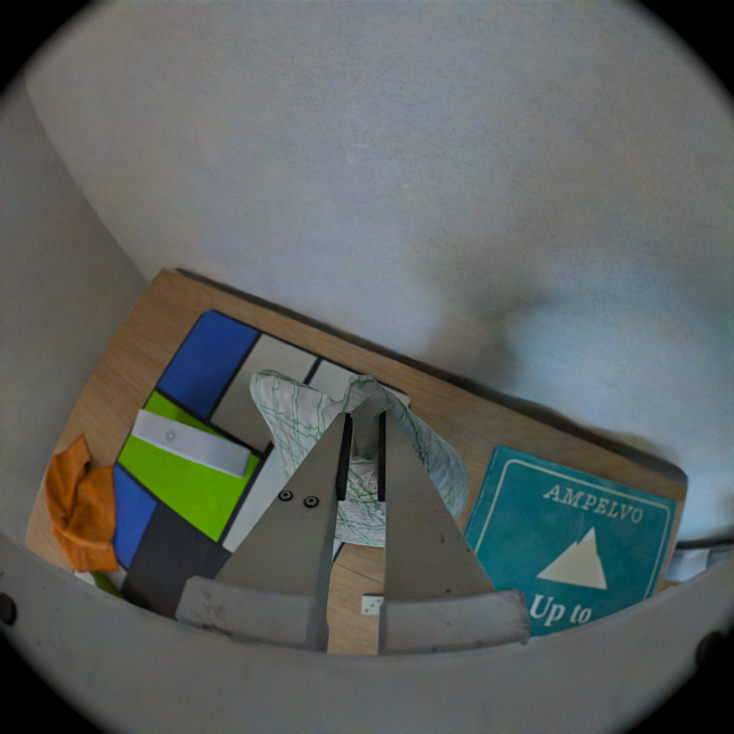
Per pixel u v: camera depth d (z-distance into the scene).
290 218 0.324
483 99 0.147
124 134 0.279
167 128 0.256
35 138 0.286
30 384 0.487
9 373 0.423
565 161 0.155
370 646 0.305
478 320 0.333
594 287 0.222
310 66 0.165
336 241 0.327
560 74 0.109
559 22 0.081
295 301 0.482
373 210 0.269
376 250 0.313
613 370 0.284
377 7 0.113
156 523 0.370
